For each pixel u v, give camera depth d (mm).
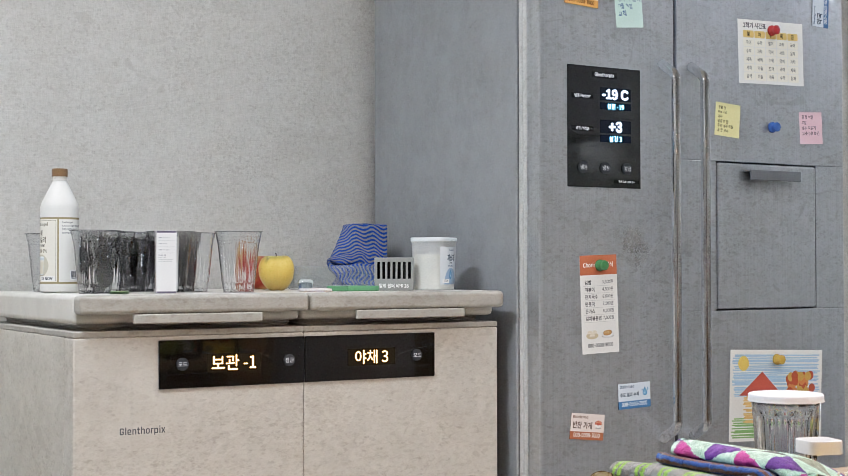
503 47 3053
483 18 3120
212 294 2626
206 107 3351
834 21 3408
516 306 3004
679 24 3146
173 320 2578
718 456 1543
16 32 3117
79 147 3187
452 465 2926
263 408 2703
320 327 2770
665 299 3109
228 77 3383
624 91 3055
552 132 2954
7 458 2867
